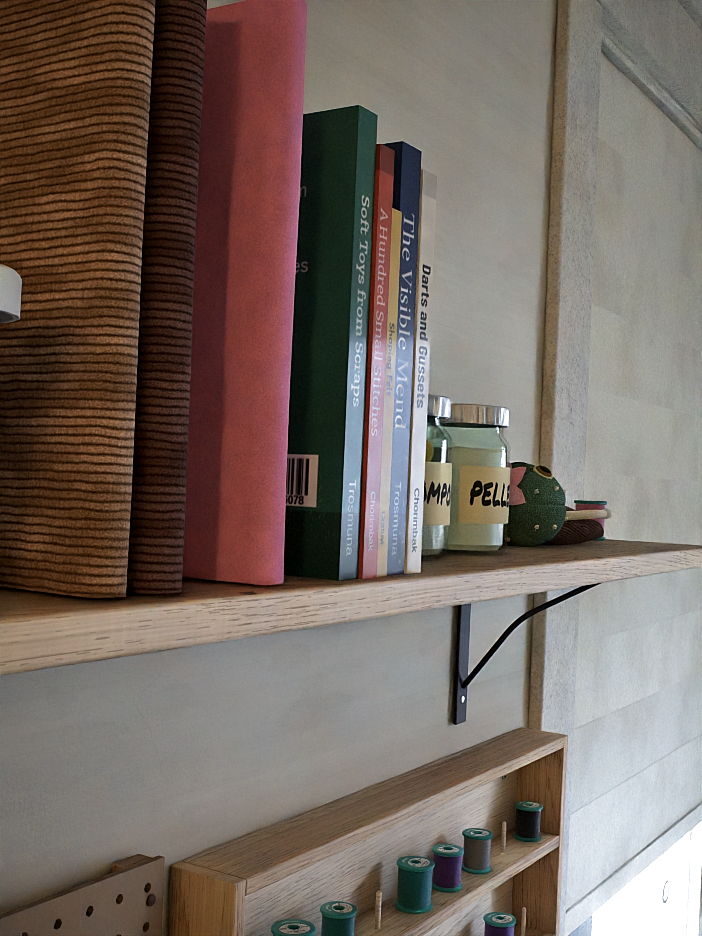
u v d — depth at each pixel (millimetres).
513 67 1192
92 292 436
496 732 1209
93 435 434
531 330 1253
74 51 445
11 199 462
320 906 917
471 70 1110
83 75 442
